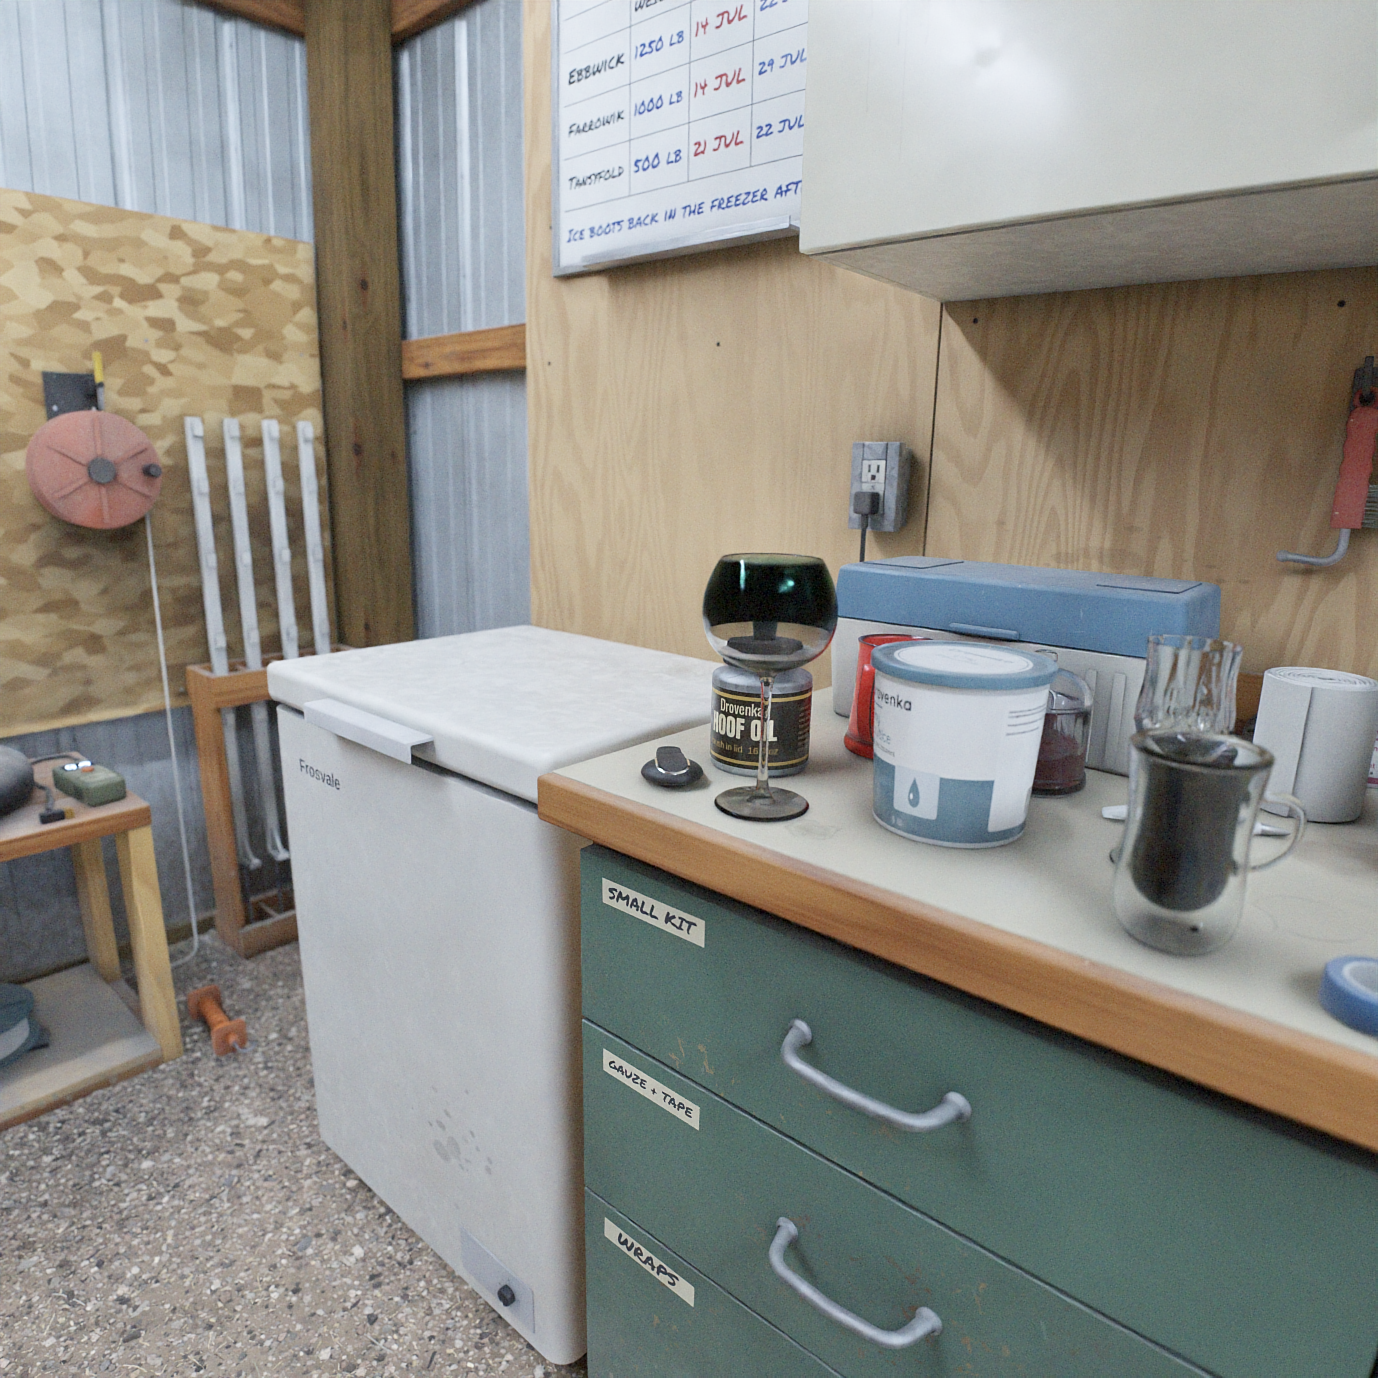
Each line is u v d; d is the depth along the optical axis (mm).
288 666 1247
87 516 1694
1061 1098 550
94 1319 1157
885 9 788
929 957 562
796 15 1175
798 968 674
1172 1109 506
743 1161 749
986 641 880
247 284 1962
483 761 947
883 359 1189
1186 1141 503
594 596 1634
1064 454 1057
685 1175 802
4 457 1681
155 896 1617
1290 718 716
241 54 1913
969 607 887
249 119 1952
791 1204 720
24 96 1642
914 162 796
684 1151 797
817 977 663
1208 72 638
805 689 802
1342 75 587
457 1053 1097
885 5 788
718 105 1279
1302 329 882
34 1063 1603
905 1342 626
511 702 1081
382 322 2091
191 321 1889
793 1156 710
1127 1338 545
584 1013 860
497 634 1511
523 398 1944
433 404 2169
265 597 2117
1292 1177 468
